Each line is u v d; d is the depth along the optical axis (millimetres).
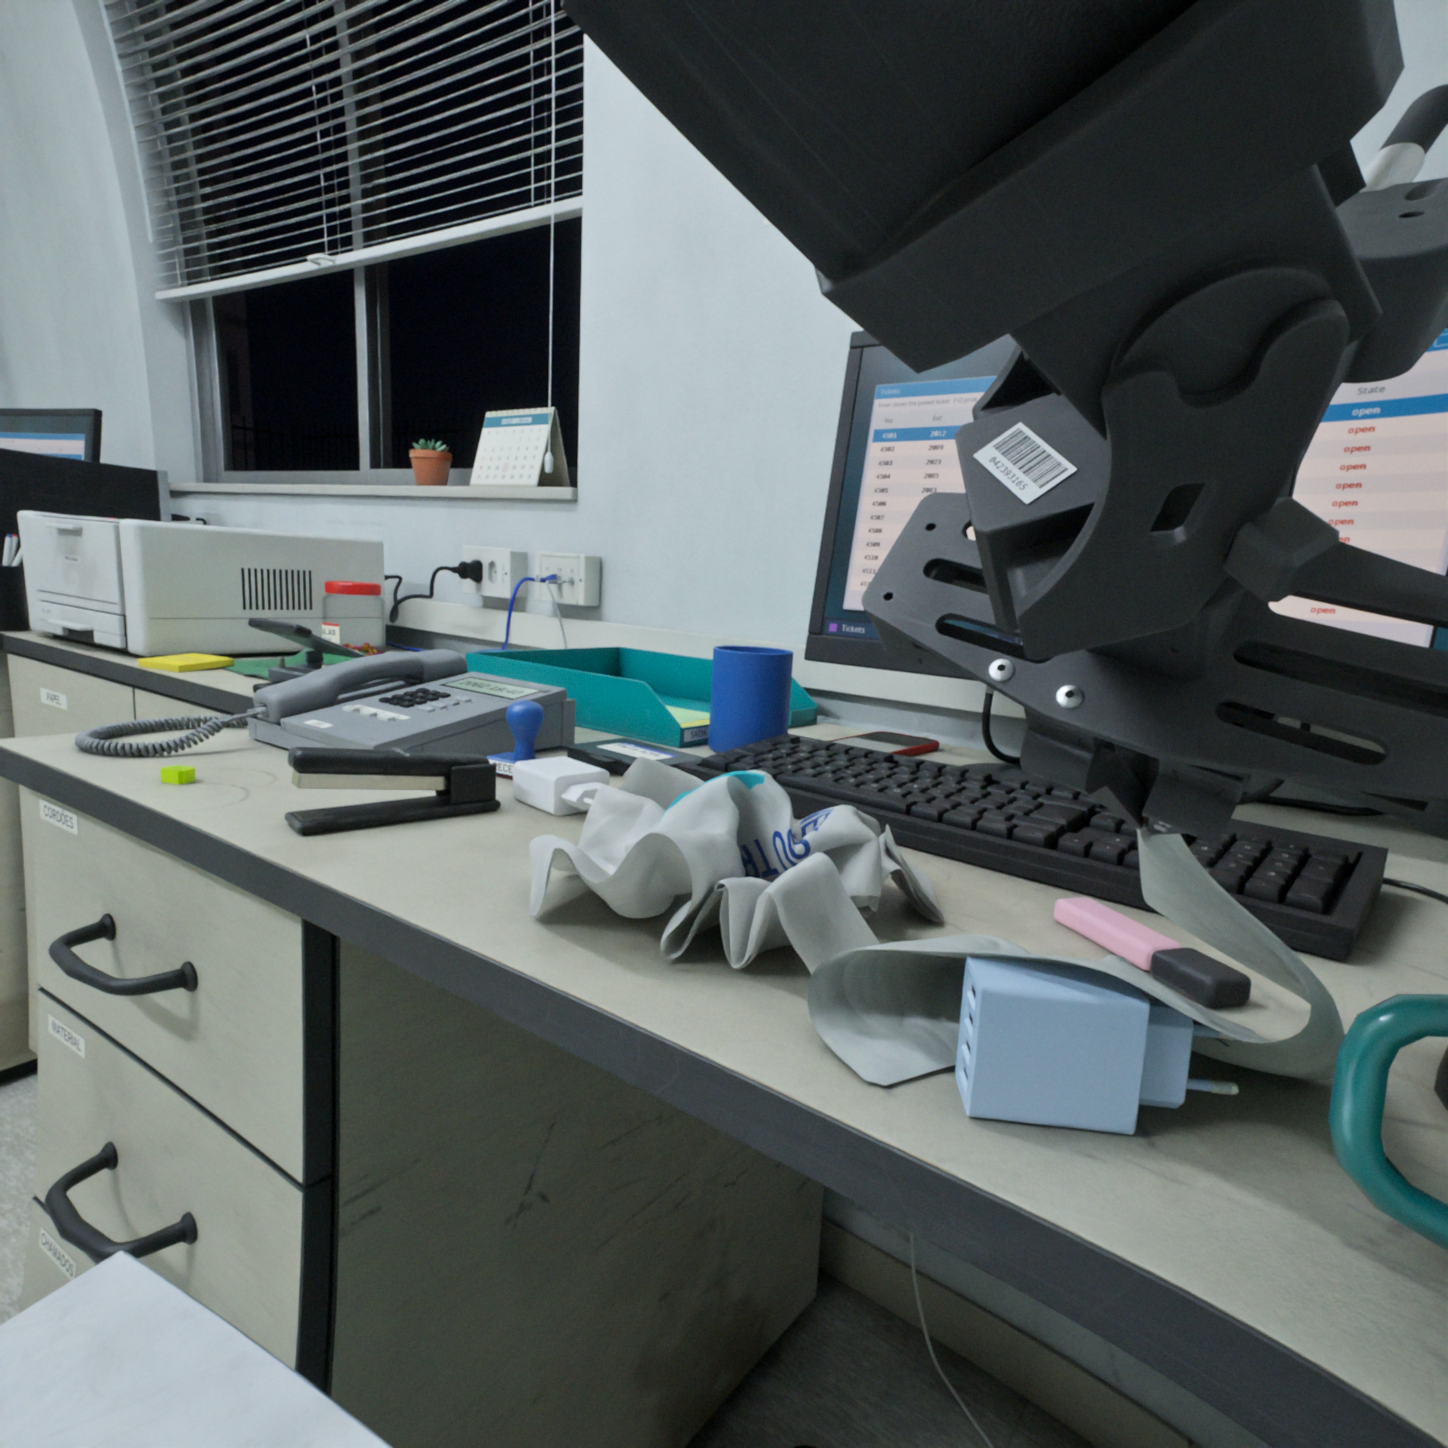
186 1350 328
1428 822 204
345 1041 587
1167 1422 1023
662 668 1248
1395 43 77
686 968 418
